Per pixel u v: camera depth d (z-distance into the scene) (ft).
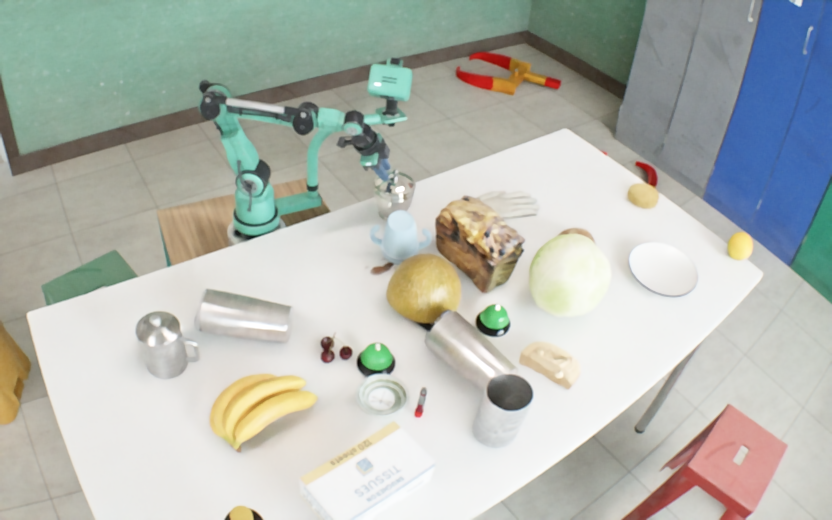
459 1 12.548
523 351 3.805
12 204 8.626
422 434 3.403
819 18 6.576
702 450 4.144
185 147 10.103
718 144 8.865
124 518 2.775
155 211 8.736
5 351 5.539
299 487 3.078
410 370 3.798
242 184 4.579
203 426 3.365
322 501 2.796
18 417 5.651
